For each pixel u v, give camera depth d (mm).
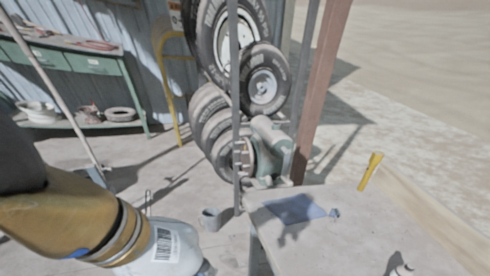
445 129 4056
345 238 773
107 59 2398
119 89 3014
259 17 1461
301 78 1239
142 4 2565
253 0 1408
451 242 745
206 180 2489
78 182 129
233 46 1063
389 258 729
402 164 3063
